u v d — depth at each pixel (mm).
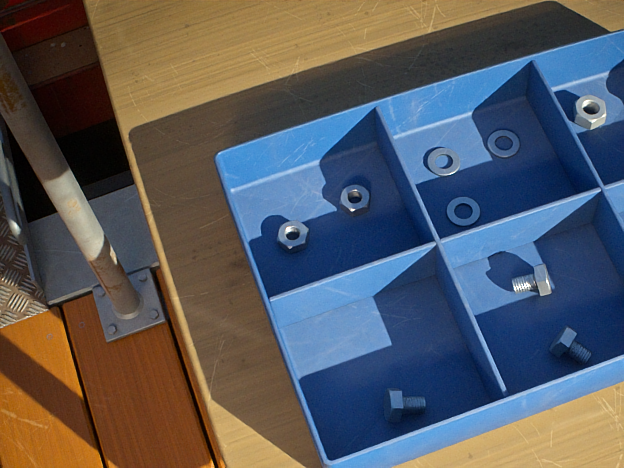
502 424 576
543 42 674
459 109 641
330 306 596
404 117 627
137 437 1419
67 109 1828
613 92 656
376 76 663
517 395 542
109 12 682
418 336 597
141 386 1444
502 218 581
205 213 627
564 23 680
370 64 666
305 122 597
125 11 682
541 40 674
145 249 1514
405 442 539
